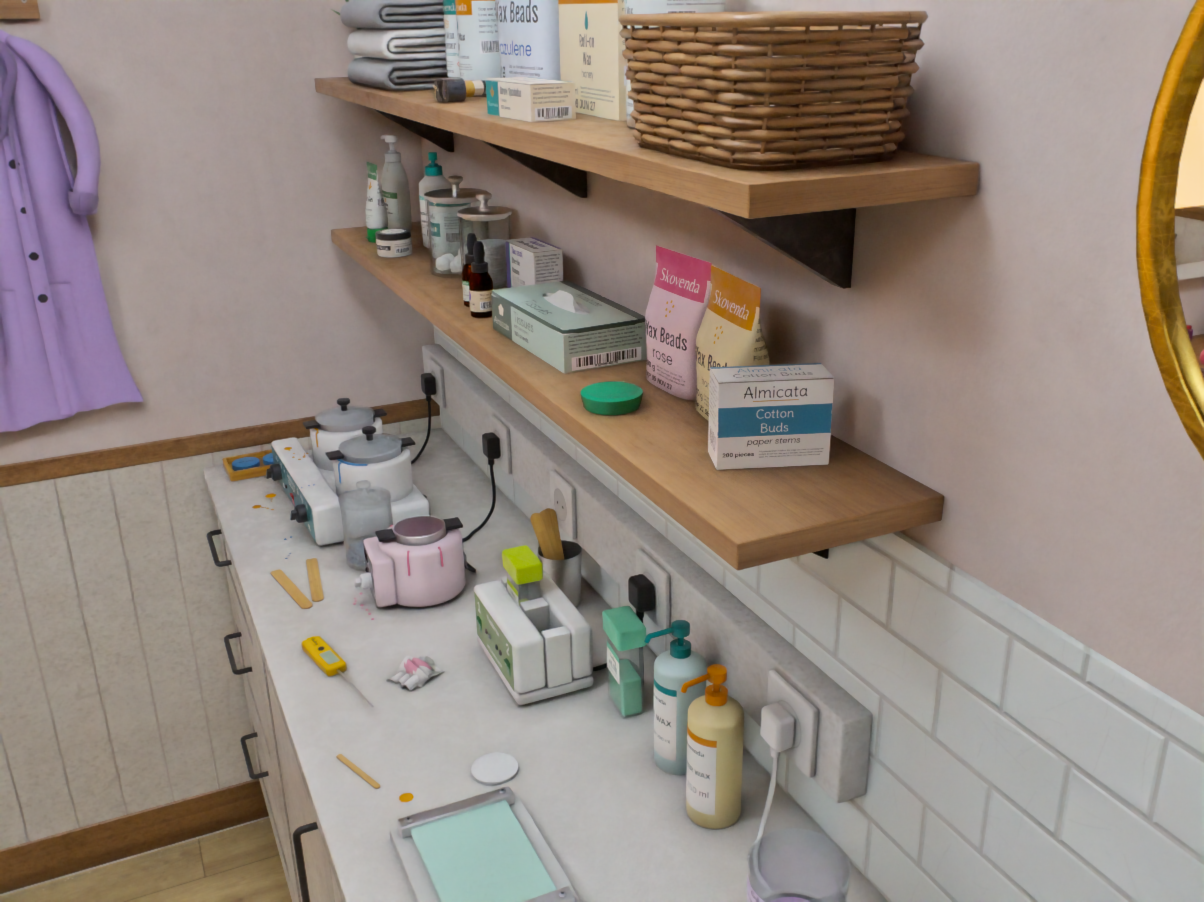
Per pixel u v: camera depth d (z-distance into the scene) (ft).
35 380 6.705
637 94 3.138
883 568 3.435
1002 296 2.825
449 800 4.240
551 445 5.863
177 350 7.127
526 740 4.579
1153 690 2.580
